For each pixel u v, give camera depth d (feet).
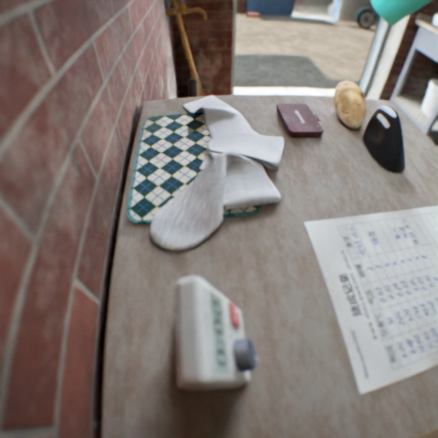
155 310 0.849
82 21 0.757
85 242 0.809
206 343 0.523
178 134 1.420
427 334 0.760
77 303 0.704
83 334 0.708
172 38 4.735
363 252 0.974
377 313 0.822
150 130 1.451
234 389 0.699
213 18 4.688
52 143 0.625
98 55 0.937
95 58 0.907
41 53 0.538
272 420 0.642
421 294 0.853
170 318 0.833
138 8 1.645
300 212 1.098
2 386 0.350
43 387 0.466
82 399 0.618
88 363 0.703
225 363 0.570
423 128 5.294
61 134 0.673
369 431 0.598
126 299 0.870
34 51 0.507
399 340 0.758
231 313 0.712
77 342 0.663
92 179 0.900
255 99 1.686
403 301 0.842
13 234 0.457
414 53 5.055
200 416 0.652
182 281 0.613
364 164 1.298
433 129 5.175
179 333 0.543
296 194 1.160
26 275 0.487
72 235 0.723
